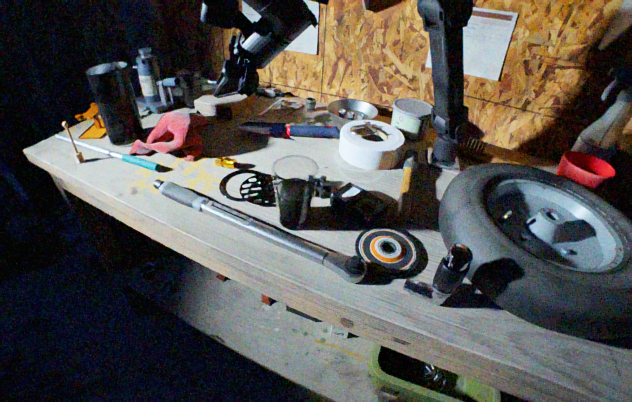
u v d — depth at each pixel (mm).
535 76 726
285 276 484
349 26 876
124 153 754
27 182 1369
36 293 1345
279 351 906
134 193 630
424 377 794
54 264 1491
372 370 723
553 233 471
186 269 1135
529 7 655
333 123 909
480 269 426
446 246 503
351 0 831
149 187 648
